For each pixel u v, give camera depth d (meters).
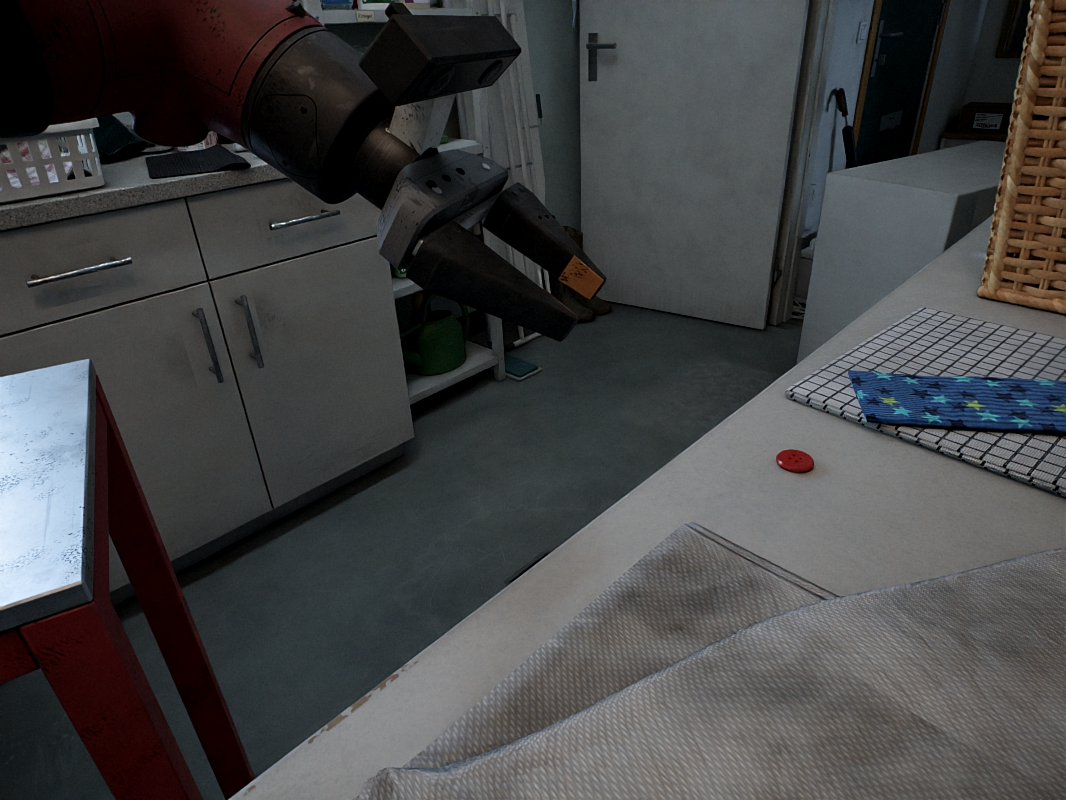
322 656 1.423
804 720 0.242
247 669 1.401
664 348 2.687
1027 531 0.351
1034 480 0.378
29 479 0.468
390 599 1.559
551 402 2.339
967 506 0.370
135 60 0.331
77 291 1.260
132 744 0.437
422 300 2.456
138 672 0.443
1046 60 0.529
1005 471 0.387
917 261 1.663
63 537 0.412
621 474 1.954
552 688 0.264
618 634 0.287
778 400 0.478
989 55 4.196
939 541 0.346
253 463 1.636
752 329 2.818
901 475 0.396
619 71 2.660
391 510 1.846
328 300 1.648
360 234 1.657
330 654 1.427
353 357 1.752
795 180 2.559
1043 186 0.563
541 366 2.586
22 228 1.171
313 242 1.573
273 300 1.545
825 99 2.906
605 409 2.283
